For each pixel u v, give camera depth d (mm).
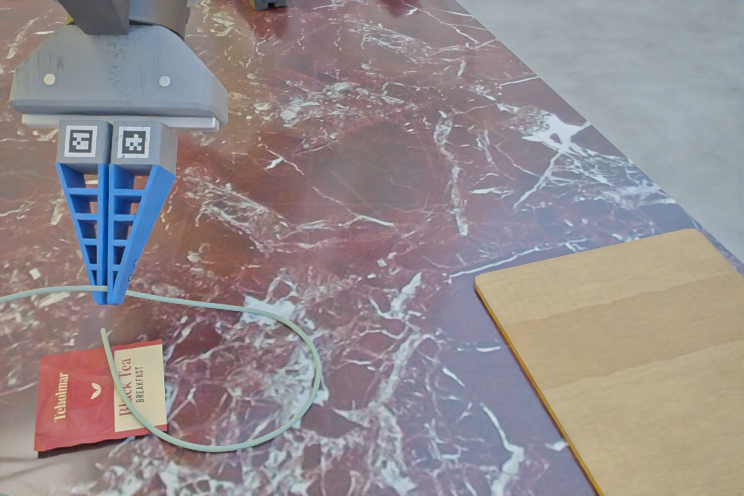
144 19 447
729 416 438
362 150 622
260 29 763
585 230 555
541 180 595
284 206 574
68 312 500
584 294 504
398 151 621
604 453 421
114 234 452
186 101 443
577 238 549
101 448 428
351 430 437
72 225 559
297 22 773
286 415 444
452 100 673
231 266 529
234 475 417
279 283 518
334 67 712
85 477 416
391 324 492
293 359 472
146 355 471
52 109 458
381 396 453
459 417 443
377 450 427
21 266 529
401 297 509
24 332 488
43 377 459
